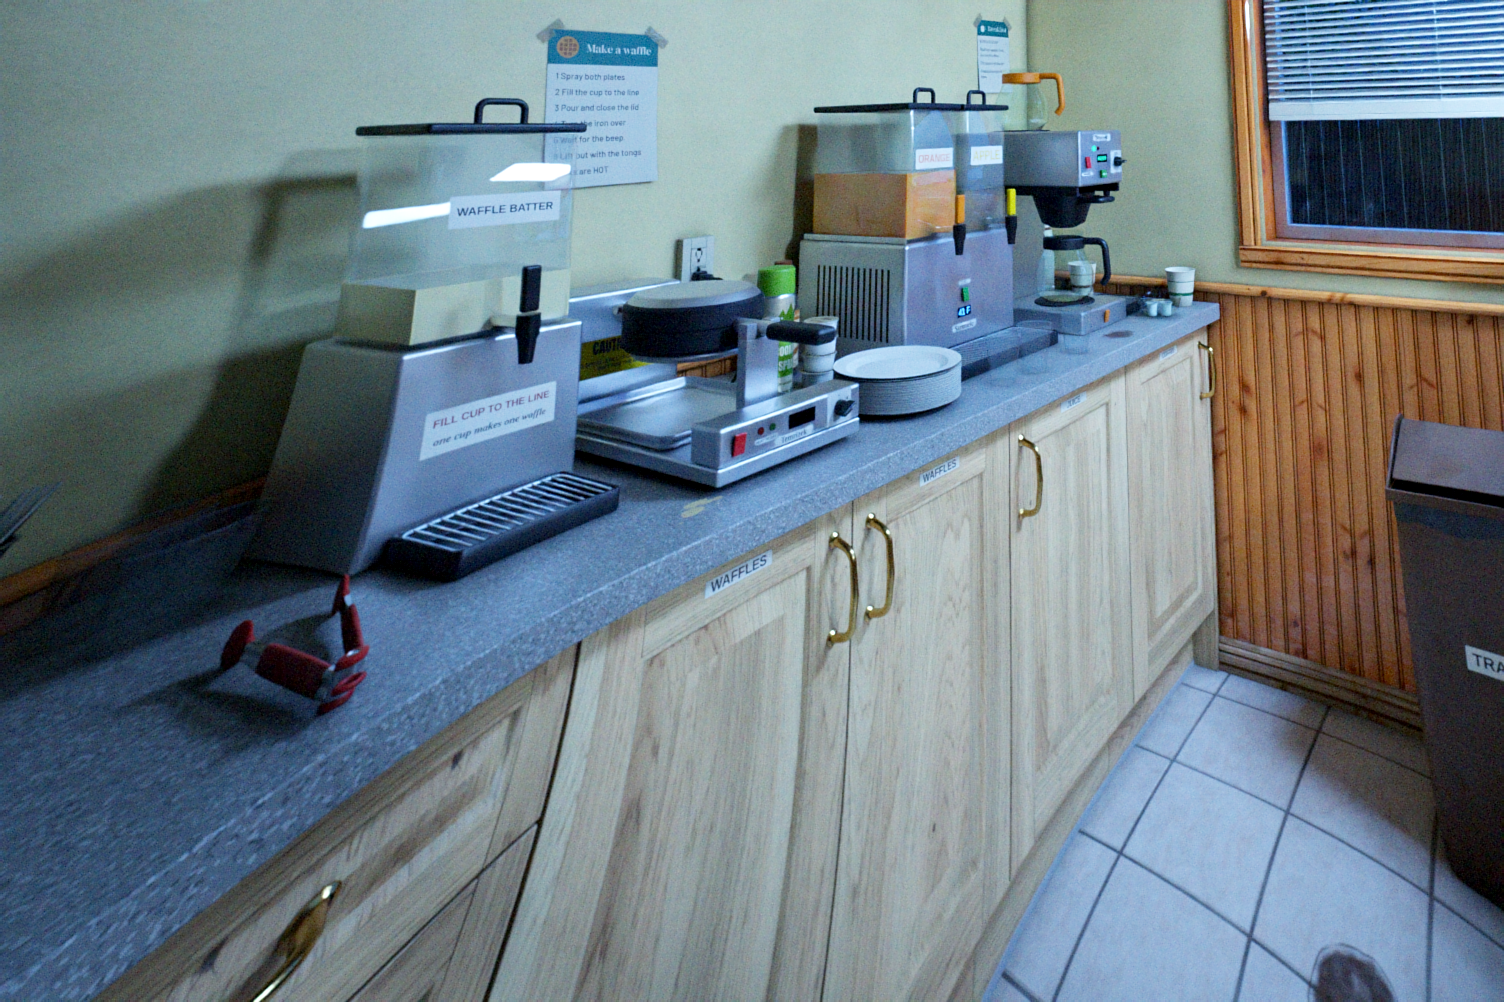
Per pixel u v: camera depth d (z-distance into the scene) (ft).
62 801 2.812
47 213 3.704
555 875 3.184
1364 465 7.255
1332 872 5.801
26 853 2.695
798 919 3.940
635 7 5.642
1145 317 7.431
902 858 4.423
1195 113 8.333
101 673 3.300
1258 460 7.680
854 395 4.581
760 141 6.363
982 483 5.168
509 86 4.953
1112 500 6.365
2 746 3.124
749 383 4.327
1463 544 5.907
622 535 3.518
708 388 5.111
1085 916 5.530
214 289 3.954
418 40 4.592
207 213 3.944
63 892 2.539
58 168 3.719
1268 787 6.338
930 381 4.949
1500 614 5.774
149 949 2.493
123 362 3.812
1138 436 6.769
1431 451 6.316
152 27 3.875
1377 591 7.097
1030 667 5.373
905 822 4.444
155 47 3.876
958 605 4.884
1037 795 5.331
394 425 3.505
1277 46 8.301
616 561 3.308
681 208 5.790
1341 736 6.812
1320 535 7.356
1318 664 7.243
